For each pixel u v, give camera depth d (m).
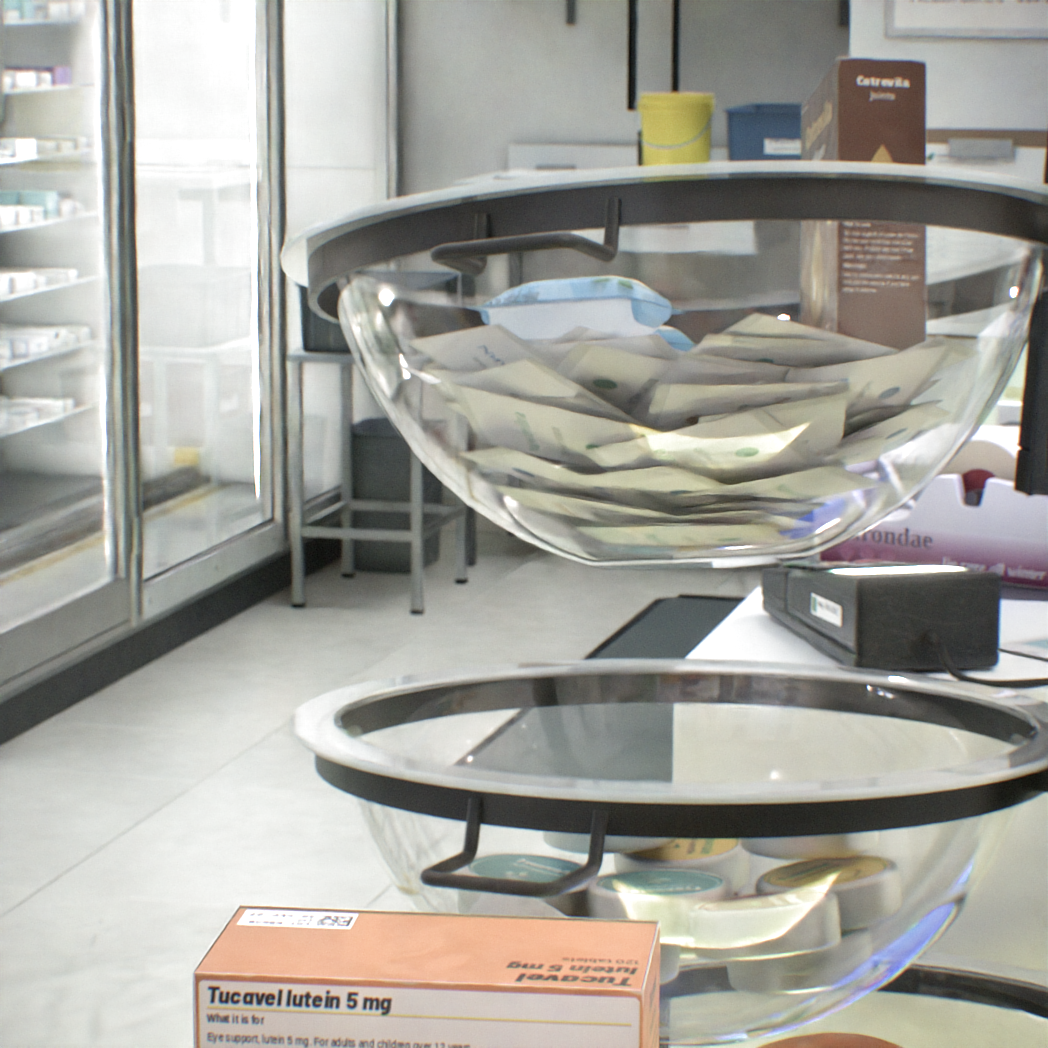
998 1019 1.617
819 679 1.466
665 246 7.015
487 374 1.227
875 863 1.336
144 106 7.735
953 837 1.607
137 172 7.769
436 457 7.235
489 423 1.256
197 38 7.669
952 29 4.815
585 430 1.226
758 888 1.325
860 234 1.298
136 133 7.752
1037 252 1.694
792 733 1.620
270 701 5.908
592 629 6.573
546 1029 0.753
